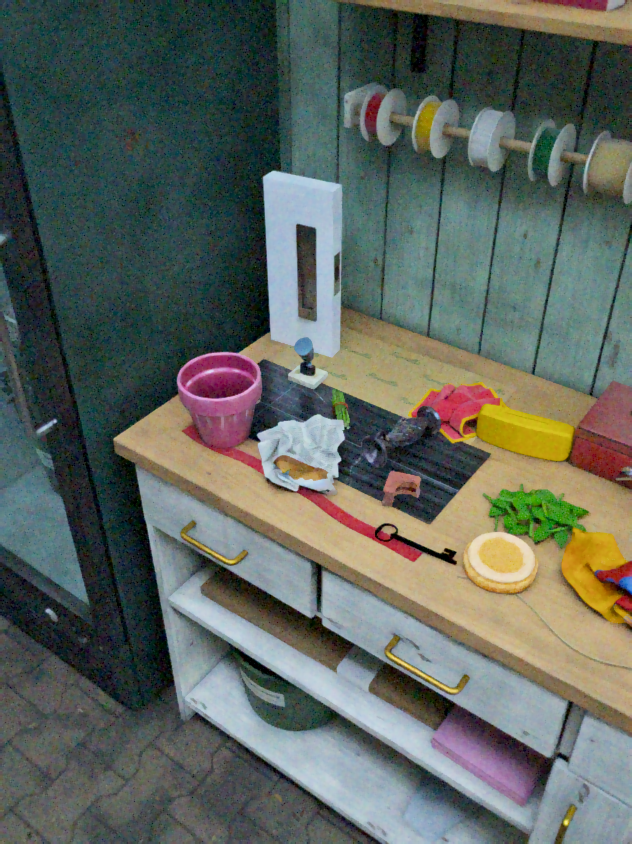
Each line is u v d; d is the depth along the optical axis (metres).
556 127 1.372
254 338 1.856
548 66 1.330
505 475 1.405
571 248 1.464
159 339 1.597
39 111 1.203
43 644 2.229
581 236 1.442
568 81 1.324
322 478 1.374
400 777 1.823
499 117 1.323
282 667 1.624
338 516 1.328
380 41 1.485
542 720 1.172
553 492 1.371
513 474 1.407
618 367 1.525
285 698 1.802
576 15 1.103
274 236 1.594
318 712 1.861
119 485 1.658
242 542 1.418
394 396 1.584
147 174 1.418
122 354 1.528
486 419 1.444
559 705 1.133
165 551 1.696
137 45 1.302
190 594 1.770
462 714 1.510
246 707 1.962
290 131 1.709
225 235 1.645
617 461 1.363
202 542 1.501
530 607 1.181
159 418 1.534
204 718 2.052
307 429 1.484
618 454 1.355
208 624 1.709
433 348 1.716
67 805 1.881
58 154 1.256
